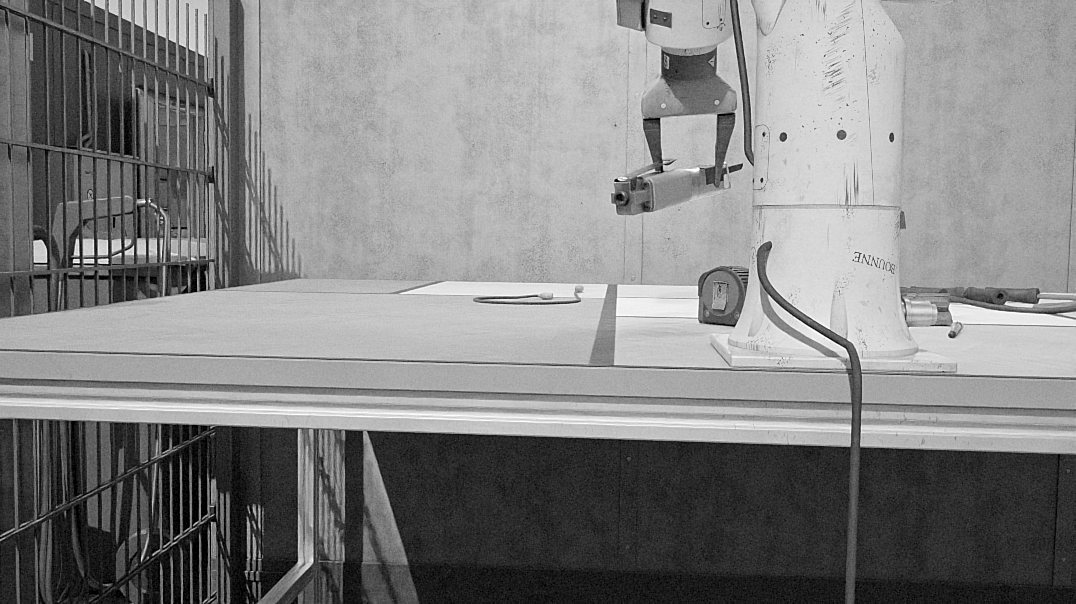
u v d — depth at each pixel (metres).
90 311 1.201
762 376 0.757
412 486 2.301
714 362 0.801
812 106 0.783
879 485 2.235
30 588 1.579
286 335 0.959
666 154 2.216
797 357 0.767
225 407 0.817
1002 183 2.176
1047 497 2.214
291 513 2.323
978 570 2.234
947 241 2.191
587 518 2.281
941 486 2.227
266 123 2.267
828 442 0.766
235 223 2.256
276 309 1.273
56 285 2.141
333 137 2.260
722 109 1.103
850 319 0.780
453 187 2.250
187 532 2.131
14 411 0.825
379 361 0.785
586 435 0.783
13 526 1.529
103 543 2.449
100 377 0.806
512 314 1.250
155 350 0.825
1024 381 0.740
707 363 0.794
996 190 2.178
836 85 0.775
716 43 1.032
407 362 0.782
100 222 7.204
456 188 2.250
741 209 2.214
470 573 2.298
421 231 2.261
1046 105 2.160
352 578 2.316
